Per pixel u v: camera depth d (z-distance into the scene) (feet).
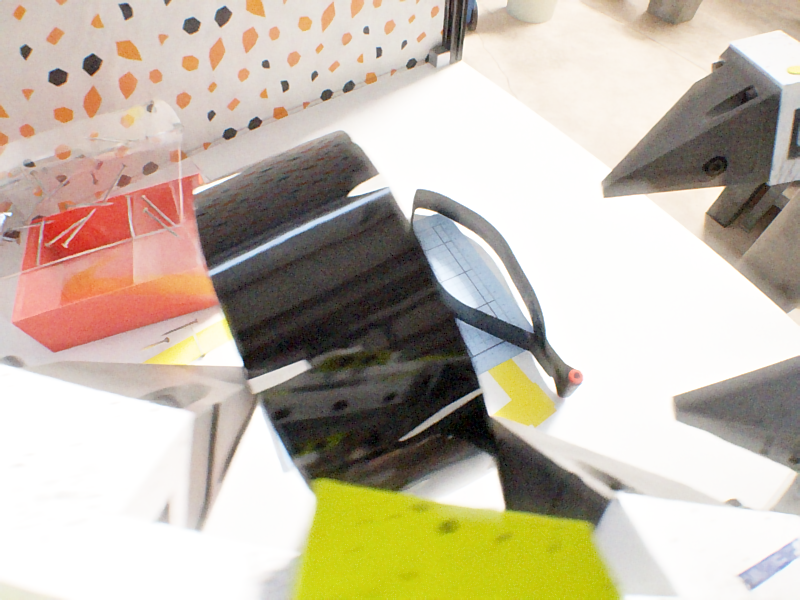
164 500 0.185
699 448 1.411
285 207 0.353
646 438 1.431
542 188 2.043
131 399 0.212
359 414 0.328
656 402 1.498
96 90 1.667
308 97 2.320
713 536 0.206
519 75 7.330
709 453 1.401
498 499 1.334
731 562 0.190
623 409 1.485
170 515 0.199
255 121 2.237
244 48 1.923
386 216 0.344
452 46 2.504
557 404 1.496
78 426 0.171
